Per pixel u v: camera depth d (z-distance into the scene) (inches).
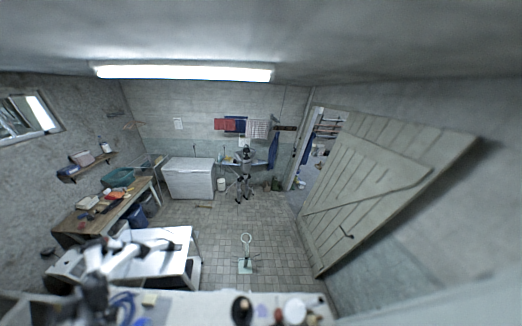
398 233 35.28
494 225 20.42
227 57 26.17
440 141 25.19
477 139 20.60
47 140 49.54
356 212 44.79
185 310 31.17
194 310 31.27
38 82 45.57
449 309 13.69
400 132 32.82
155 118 94.83
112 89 76.67
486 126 21.49
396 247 35.56
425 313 15.67
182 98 86.94
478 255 21.88
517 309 9.71
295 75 43.73
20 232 42.86
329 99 65.68
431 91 29.05
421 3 7.96
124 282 60.91
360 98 48.32
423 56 16.79
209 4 10.21
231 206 106.90
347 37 14.27
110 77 67.76
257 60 27.43
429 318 15.24
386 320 20.07
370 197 39.41
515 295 9.88
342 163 53.20
